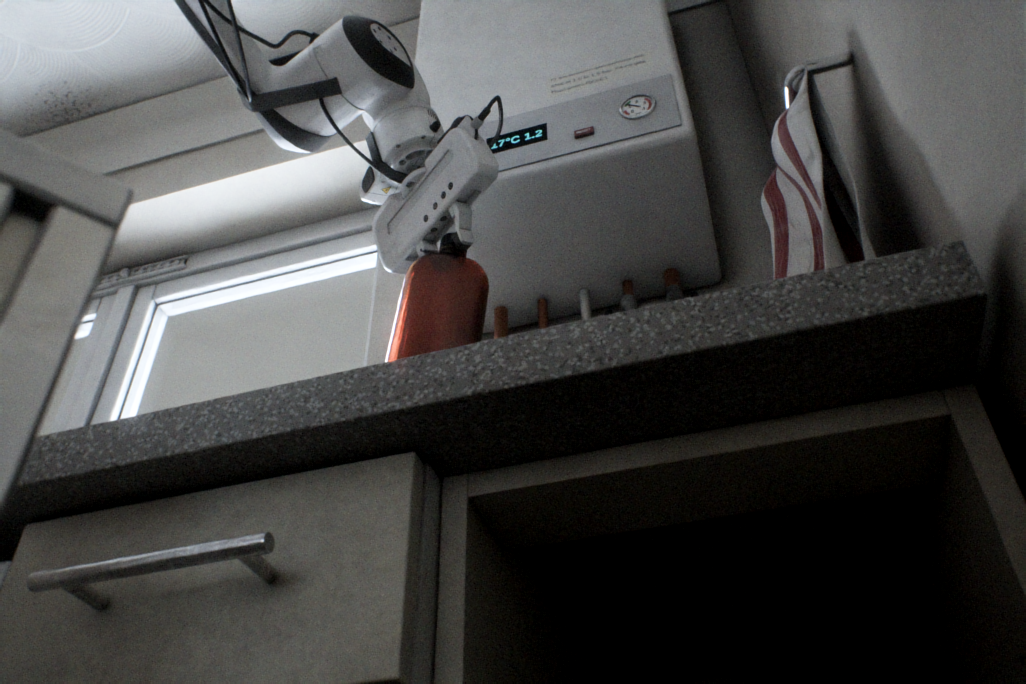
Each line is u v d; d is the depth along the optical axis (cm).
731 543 66.1
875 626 78.6
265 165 187.3
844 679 83.4
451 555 54.3
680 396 51.9
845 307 47.5
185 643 51.3
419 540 52.8
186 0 92.4
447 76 132.7
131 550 57.0
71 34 188.7
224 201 193.6
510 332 136.1
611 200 116.4
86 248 21.2
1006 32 40.1
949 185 53.3
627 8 129.5
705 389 51.4
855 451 53.2
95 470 57.2
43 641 54.6
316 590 50.9
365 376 55.0
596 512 58.4
